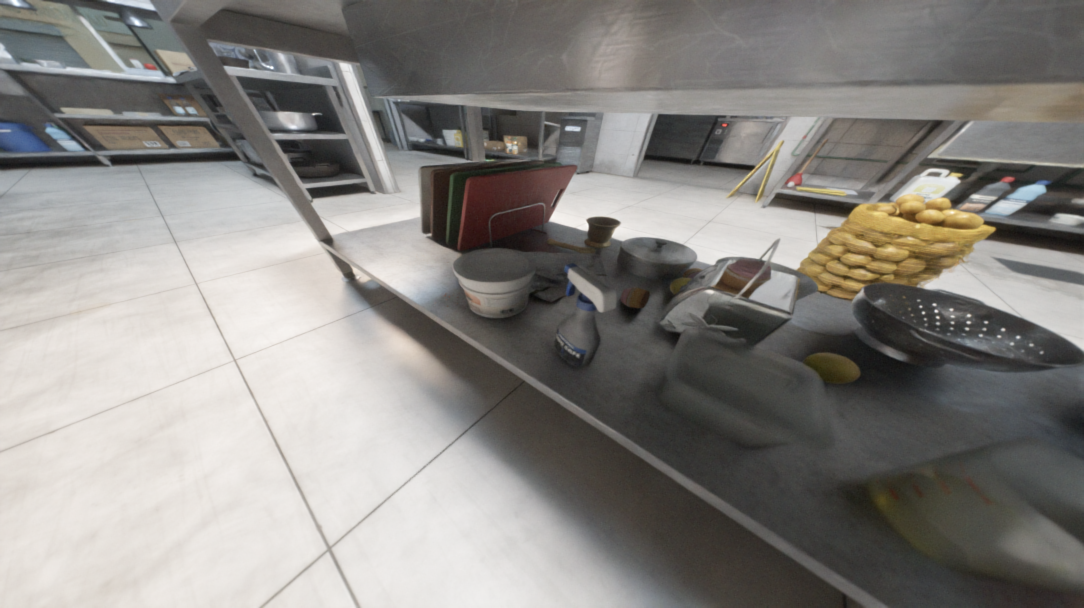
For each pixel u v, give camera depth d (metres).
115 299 0.847
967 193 1.816
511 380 0.645
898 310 0.571
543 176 0.772
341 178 1.965
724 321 0.437
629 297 0.579
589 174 3.404
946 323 0.533
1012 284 1.207
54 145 2.559
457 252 0.824
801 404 0.410
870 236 0.896
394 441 0.513
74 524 0.394
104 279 0.939
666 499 0.451
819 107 0.356
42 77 2.361
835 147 2.210
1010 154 1.474
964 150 1.550
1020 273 1.316
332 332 0.760
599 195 2.400
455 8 0.358
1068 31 0.153
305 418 0.544
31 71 2.115
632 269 0.743
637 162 3.202
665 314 0.505
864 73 0.200
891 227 0.848
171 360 0.654
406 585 0.356
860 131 2.087
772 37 0.216
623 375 0.443
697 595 0.359
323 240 0.859
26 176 2.124
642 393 0.415
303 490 0.441
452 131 4.156
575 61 0.309
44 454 0.470
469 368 0.671
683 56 0.253
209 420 0.533
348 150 2.067
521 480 0.466
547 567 0.376
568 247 0.854
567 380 0.430
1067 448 0.367
